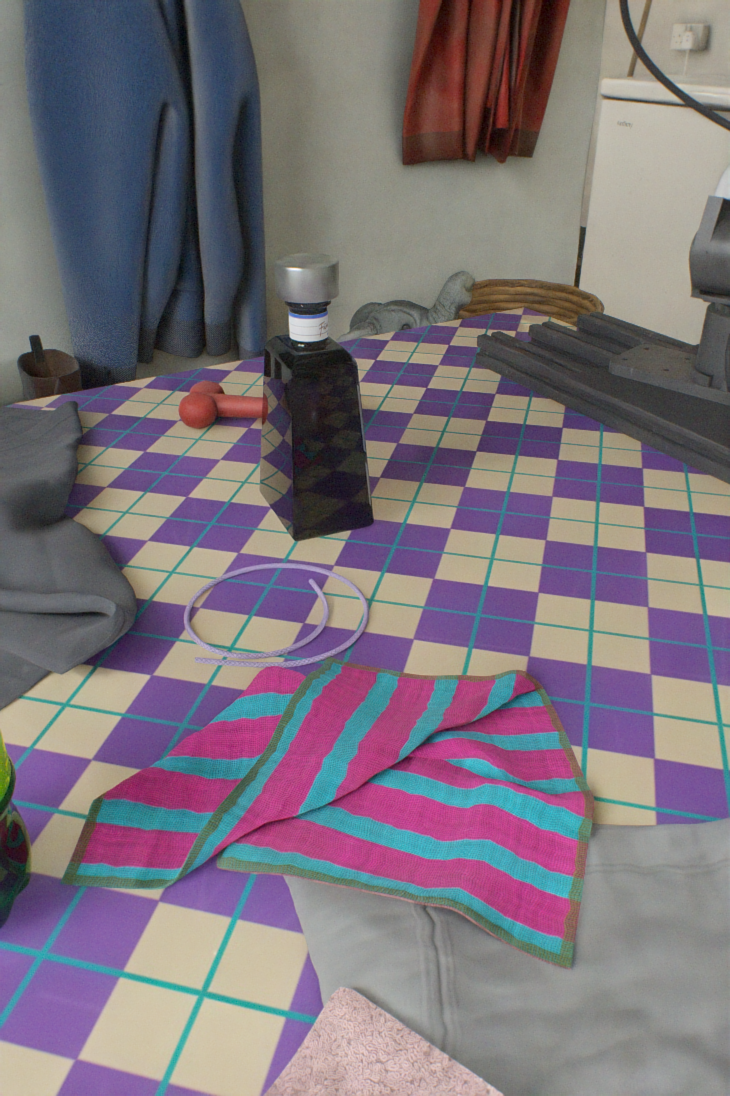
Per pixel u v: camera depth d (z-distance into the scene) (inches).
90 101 44.01
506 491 26.63
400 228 60.04
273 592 22.00
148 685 18.96
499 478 27.37
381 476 27.48
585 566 23.04
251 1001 12.92
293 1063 11.74
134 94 43.20
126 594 21.01
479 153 60.64
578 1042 11.93
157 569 22.90
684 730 17.80
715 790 16.43
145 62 42.65
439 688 18.61
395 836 15.09
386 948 12.62
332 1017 11.98
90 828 15.45
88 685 18.96
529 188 64.38
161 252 47.71
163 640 20.32
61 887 14.60
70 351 52.26
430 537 24.30
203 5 42.45
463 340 38.82
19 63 44.46
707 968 13.14
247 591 22.04
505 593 21.97
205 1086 11.90
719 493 26.54
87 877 14.70
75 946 13.68
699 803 16.16
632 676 19.24
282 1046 12.36
